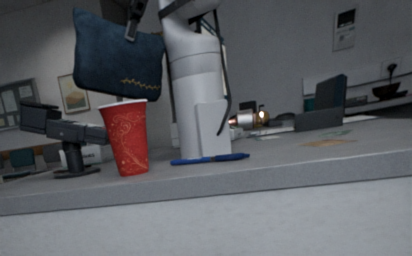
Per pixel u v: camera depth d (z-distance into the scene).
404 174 0.390
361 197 0.410
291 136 0.793
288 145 0.617
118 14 5.415
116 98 5.091
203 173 0.454
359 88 2.401
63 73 5.190
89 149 0.928
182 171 0.509
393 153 0.387
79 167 0.700
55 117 0.696
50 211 0.532
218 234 0.470
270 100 2.561
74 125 0.651
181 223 0.479
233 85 2.597
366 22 2.302
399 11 2.262
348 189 0.411
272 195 0.436
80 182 0.576
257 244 0.459
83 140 0.658
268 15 2.415
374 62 2.299
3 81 5.486
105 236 0.518
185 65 0.597
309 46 2.404
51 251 0.552
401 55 2.262
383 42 2.309
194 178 0.453
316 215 0.429
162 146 1.258
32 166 5.798
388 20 2.280
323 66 2.416
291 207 0.434
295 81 2.484
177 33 0.593
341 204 0.418
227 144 0.638
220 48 0.633
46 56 5.184
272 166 0.423
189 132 0.630
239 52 2.524
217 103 0.615
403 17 2.264
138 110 0.527
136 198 0.483
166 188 0.467
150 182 0.470
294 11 2.373
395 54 2.312
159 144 1.259
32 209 0.535
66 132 0.653
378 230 0.416
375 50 2.327
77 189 0.504
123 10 5.644
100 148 0.932
